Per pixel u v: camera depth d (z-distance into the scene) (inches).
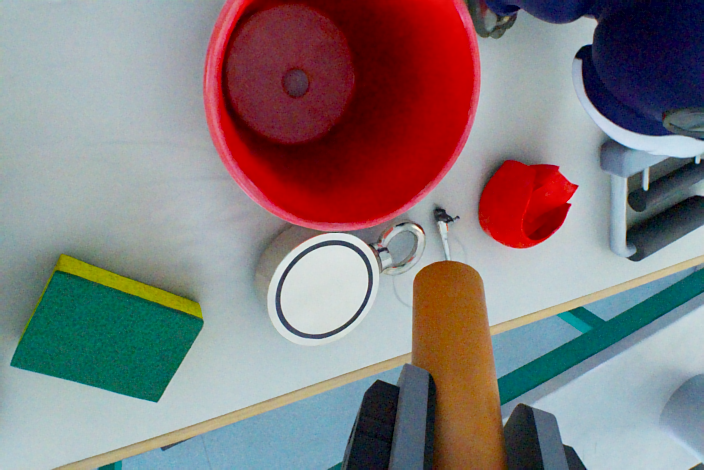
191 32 9.09
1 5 7.87
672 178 15.04
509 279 14.97
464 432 3.47
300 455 56.42
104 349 9.85
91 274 9.61
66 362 9.65
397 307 13.69
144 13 8.68
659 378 21.19
